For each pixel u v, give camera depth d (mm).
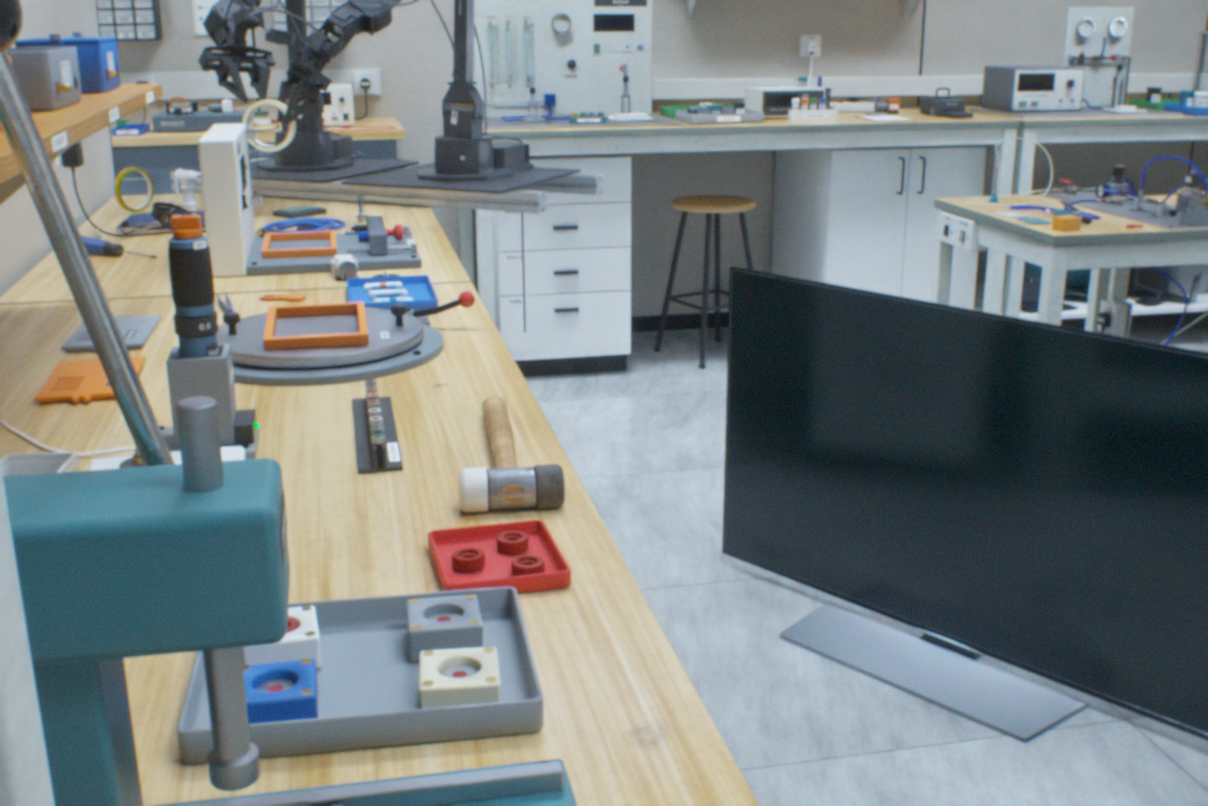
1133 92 5385
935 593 2625
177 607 496
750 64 5070
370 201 2684
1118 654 2350
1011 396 2403
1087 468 2319
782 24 5050
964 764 2253
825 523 2802
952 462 2529
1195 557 2204
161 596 494
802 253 4950
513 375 1415
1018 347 2371
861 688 2510
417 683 763
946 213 3346
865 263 4751
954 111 4784
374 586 898
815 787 2191
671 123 4421
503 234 4421
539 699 709
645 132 4341
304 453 1169
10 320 1681
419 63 4811
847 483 2734
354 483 1094
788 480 2855
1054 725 2366
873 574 2734
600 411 4250
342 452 1171
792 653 2649
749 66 5072
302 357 1394
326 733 691
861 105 4976
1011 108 4813
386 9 2450
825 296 2674
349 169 2870
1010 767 2243
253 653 763
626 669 784
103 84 1497
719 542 3203
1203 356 2121
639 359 4878
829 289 2662
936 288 3449
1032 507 2419
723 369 4737
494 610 848
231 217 1919
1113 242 2889
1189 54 5446
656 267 5236
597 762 687
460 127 2706
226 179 1902
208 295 1127
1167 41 5408
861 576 2759
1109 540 2316
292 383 1377
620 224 4495
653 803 651
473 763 686
